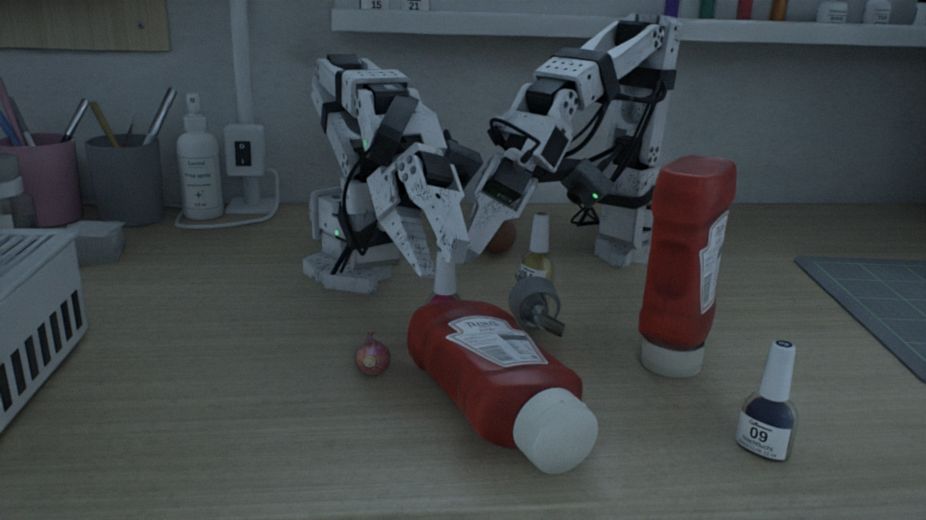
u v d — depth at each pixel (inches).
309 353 24.24
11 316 19.49
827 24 36.40
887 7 37.66
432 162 23.09
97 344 24.32
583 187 26.30
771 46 40.26
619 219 31.54
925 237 37.82
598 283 30.64
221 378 22.58
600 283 30.65
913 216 41.26
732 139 41.87
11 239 22.84
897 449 20.30
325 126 28.81
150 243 33.23
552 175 26.25
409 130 24.23
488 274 31.15
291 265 31.35
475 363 19.81
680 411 21.72
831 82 41.35
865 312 28.53
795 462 19.59
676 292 22.04
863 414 21.91
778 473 19.12
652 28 27.97
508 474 18.71
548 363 20.31
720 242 22.68
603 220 32.14
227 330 25.57
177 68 37.29
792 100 41.46
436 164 23.18
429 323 21.74
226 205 38.87
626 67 27.42
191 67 37.35
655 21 28.97
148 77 37.29
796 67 40.82
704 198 20.77
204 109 38.13
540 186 41.59
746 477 18.92
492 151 40.58
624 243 31.92
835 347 25.92
